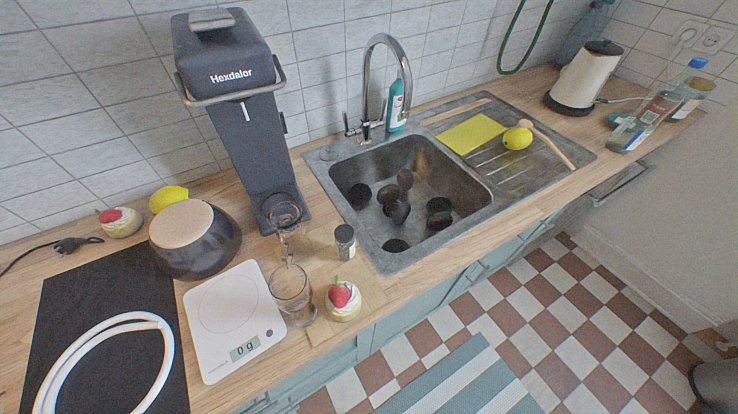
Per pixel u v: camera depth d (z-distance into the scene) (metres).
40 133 0.557
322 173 0.823
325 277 0.607
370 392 1.215
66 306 0.567
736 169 1.049
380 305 0.568
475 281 0.958
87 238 0.648
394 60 0.875
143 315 0.543
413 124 0.989
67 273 0.615
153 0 0.509
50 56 0.491
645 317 1.427
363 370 1.269
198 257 0.566
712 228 1.168
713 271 1.218
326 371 0.903
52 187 0.634
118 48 0.529
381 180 1.038
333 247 0.657
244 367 0.499
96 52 0.517
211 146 0.761
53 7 0.455
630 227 1.435
